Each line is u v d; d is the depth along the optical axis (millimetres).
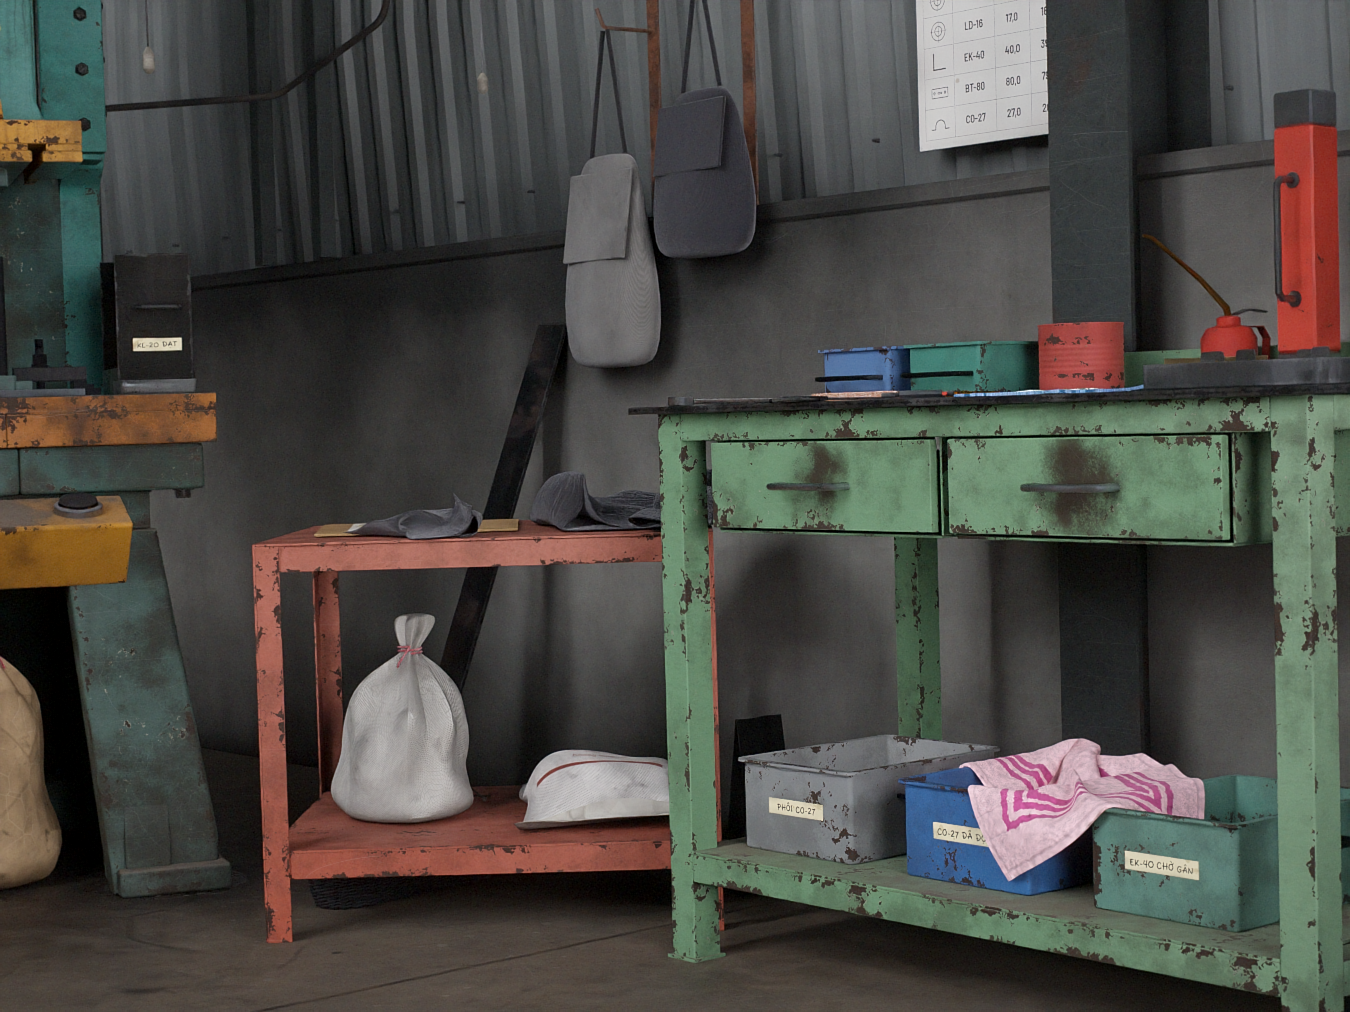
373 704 3888
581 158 4866
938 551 3974
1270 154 3435
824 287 4149
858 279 4085
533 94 4955
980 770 3288
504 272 4850
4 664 4180
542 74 4904
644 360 4418
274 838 3637
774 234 4238
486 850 3639
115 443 4046
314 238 5311
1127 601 3532
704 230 4211
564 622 4755
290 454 5509
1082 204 3560
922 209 3964
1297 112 3130
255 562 3620
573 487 3722
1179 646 3606
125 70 6254
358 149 5462
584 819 3713
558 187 4911
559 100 4890
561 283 4710
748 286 4297
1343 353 3207
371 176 5442
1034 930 2941
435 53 5177
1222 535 2699
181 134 6038
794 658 4252
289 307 5481
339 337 5328
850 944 3519
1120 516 2808
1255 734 3508
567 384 4711
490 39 5044
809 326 4182
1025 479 2917
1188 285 3561
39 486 4023
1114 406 2807
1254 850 2819
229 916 3850
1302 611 2623
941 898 3058
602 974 3375
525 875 4124
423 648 5135
